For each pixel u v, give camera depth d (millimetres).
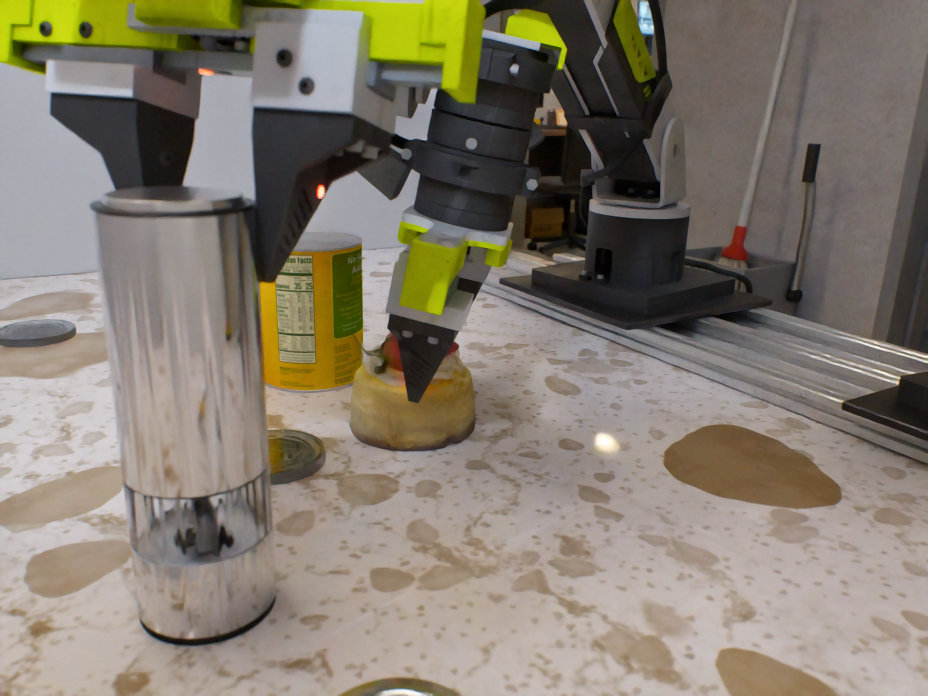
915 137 1789
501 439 487
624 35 542
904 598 341
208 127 908
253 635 306
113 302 261
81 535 370
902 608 335
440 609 325
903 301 1904
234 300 269
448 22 255
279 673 286
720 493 428
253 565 302
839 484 443
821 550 376
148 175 292
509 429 502
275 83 263
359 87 260
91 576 339
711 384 593
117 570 344
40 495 404
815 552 374
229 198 265
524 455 466
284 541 370
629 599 335
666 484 436
